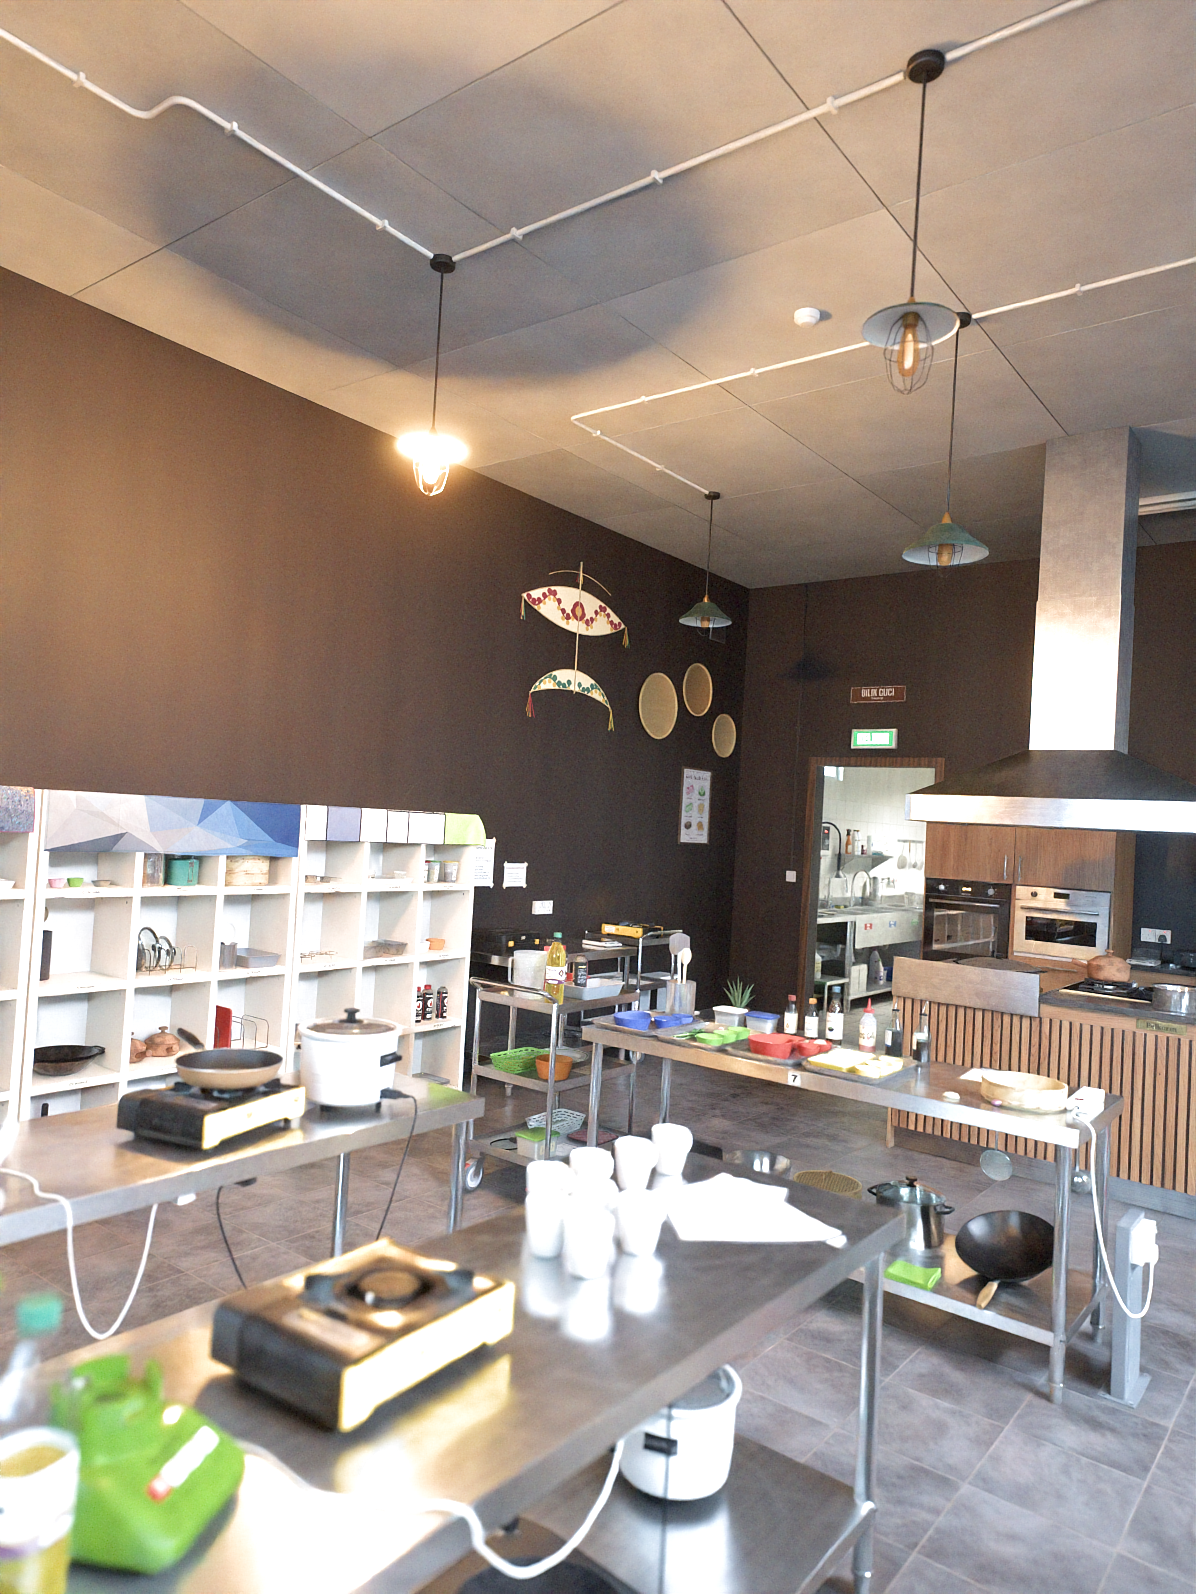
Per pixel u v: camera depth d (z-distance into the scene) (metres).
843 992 9.698
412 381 5.278
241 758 5.341
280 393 5.462
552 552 7.190
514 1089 6.305
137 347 4.860
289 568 5.533
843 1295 3.738
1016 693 7.863
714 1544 2.107
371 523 5.952
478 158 3.482
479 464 6.447
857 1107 6.355
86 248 4.209
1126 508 5.351
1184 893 7.130
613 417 5.588
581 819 7.527
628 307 4.405
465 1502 1.251
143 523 4.903
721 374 4.993
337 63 3.090
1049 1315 3.226
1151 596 7.350
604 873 7.761
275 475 5.451
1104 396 5.020
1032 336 4.473
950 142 3.280
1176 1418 3.075
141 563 4.900
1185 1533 2.563
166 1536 1.108
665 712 8.318
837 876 10.006
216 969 4.897
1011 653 7.902
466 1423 1.411
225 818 4.904
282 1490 1.256
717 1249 2.038
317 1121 2.721
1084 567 5.422
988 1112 3.228
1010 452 5.781
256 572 5.378
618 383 5.158
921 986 5.478
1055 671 5.474
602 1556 2.054
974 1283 3.423
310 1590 1.101
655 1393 1.549
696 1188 2.368
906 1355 3.335
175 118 3.383
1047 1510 2.611
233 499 5.265
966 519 6.998
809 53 2.944
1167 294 4.094
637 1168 2.322
